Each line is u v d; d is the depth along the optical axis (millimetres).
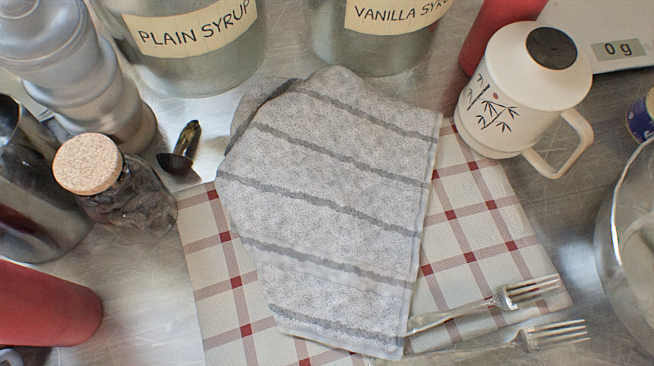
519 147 427
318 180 408
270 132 410
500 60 372
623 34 510
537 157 439
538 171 437
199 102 476
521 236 434
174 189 439
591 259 429
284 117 415
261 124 410
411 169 446
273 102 420
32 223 352
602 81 506
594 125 484
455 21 529
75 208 388
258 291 405
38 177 338
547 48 362
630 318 342
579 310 411
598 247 373
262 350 387
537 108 361
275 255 395
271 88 451
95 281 404
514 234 434
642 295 414
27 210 340
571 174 462
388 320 393
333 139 433
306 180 405
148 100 475
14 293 276
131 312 396
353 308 391
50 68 313
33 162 330
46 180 347
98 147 317
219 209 432
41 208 351
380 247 410
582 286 419
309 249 402
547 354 396
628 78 509
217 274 409
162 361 382
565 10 519
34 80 323
